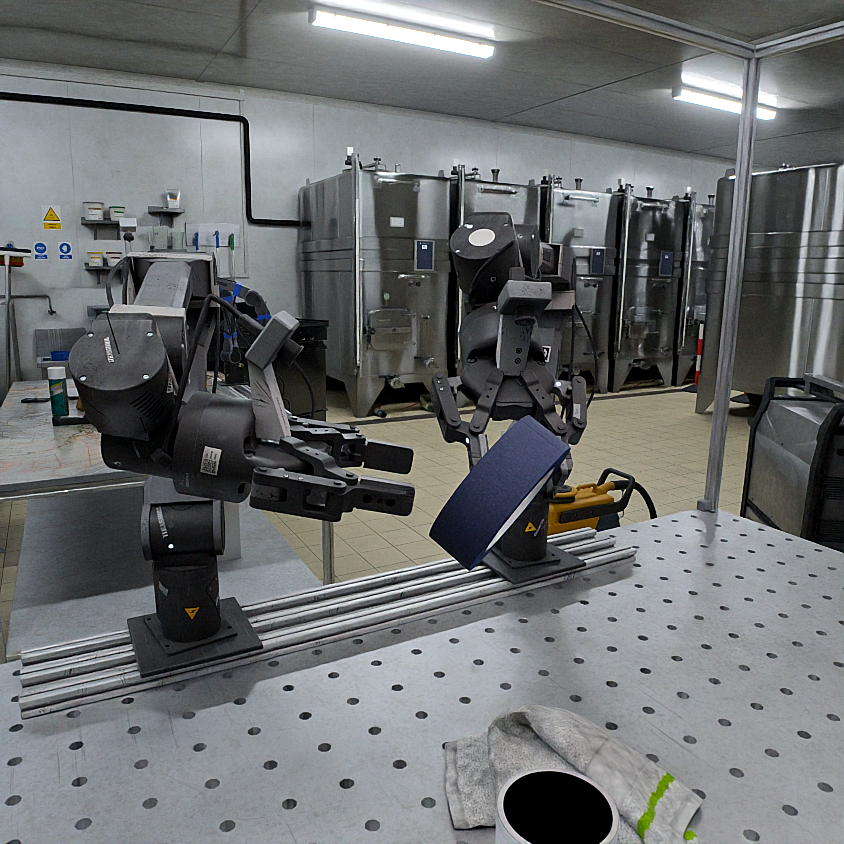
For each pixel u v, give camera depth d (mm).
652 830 469
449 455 4759
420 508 3674
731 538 1114
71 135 5755
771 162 9823
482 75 5900
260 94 6453
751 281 5698
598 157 8616
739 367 5895
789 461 2354
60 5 4287
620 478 4263
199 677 711
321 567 2916
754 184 5587
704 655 764
